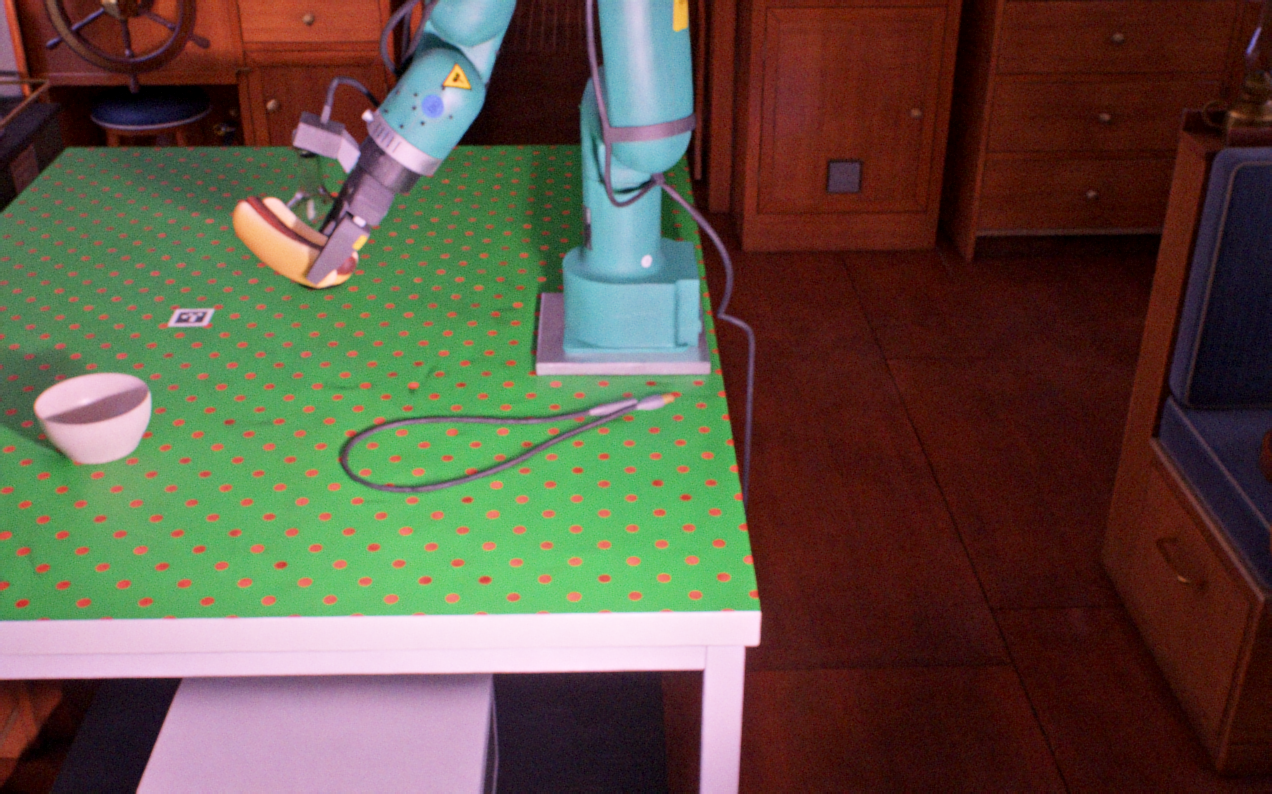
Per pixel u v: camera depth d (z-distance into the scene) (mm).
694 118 1314
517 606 1118
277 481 1279
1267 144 2256
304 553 1181
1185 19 3761
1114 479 3035
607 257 1456
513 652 1138
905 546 2811
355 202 1339
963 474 3050
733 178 4336
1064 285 3927
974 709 2389
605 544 1194
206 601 1122
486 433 1357
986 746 2310
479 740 1741
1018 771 2260
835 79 3894
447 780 1680
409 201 1900
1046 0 3721
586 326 1479
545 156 2063
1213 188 2249
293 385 1440
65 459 1311
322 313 1591
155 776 1684
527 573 1157
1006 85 3825
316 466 1302
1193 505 2337
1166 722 2363
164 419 1378
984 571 2738
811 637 2557
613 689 2081
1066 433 3207
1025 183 3960
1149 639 2527
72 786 1903
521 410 1397
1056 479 3034
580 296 1468
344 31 3520
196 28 3501
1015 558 2776
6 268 1697
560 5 6781
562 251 1751
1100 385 3411
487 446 1336
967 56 4016
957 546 2812
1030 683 2448
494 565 1167
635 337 1472
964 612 2624
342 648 1119
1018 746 2311
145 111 3634
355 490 1267
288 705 1795
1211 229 2259
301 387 1437
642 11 1239
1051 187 3969
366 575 1154
